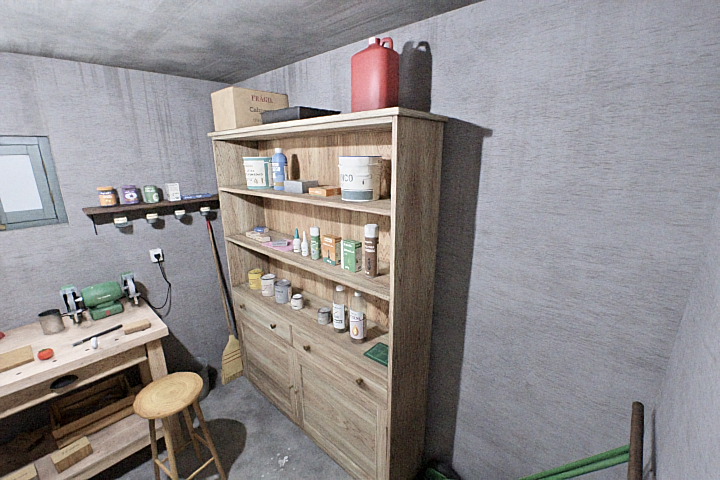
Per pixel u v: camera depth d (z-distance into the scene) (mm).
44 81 1565
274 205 2192
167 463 1798
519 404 1285
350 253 1438
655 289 913
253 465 1795
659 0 781
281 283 1974
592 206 980
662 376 941
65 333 1582
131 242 1991
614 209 943
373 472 1532
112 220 1895
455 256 1348
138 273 2051
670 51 789
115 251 1934
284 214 2130
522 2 988
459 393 1482
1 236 1546
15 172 1579
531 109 1038
